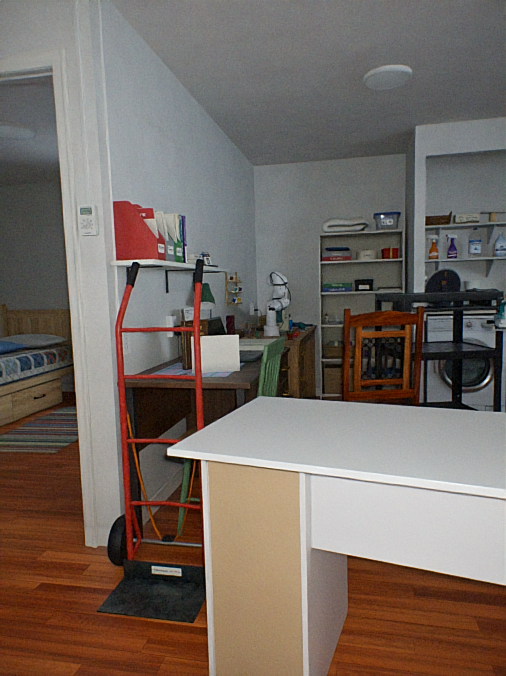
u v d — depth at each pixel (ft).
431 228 14.410
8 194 17.892
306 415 4.793
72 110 6.451
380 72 9.048
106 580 6.227
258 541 4.146
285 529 4.035
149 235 6.625
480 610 5.483
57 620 5.508
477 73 9.441
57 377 16.072
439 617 5.381
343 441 3.961
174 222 7.569
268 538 4.105
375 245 15.404
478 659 4.783
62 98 6.415
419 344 8.244
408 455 3.601
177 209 9.205
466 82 9.841
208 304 9.867
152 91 8.133
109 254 6.683
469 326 12.729
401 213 15.175
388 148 14.352
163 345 8.503
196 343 5.747
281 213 15.933
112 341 6.747
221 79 9.338
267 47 8.160
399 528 3.779
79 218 6.488
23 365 14.397
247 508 4.153
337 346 15.116
